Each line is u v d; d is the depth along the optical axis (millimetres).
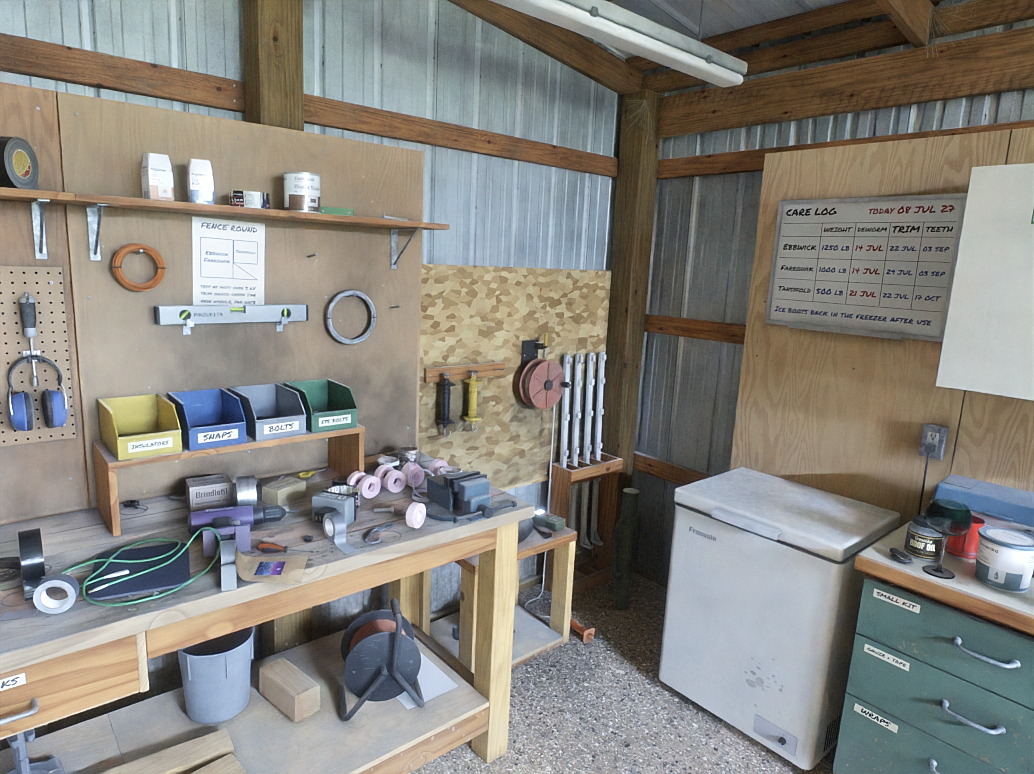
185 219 1861
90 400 1786
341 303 2217
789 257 2570
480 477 1851
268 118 1972
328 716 1993
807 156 2489
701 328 3076
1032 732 1605
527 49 2774
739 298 2956
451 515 1863
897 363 2312
